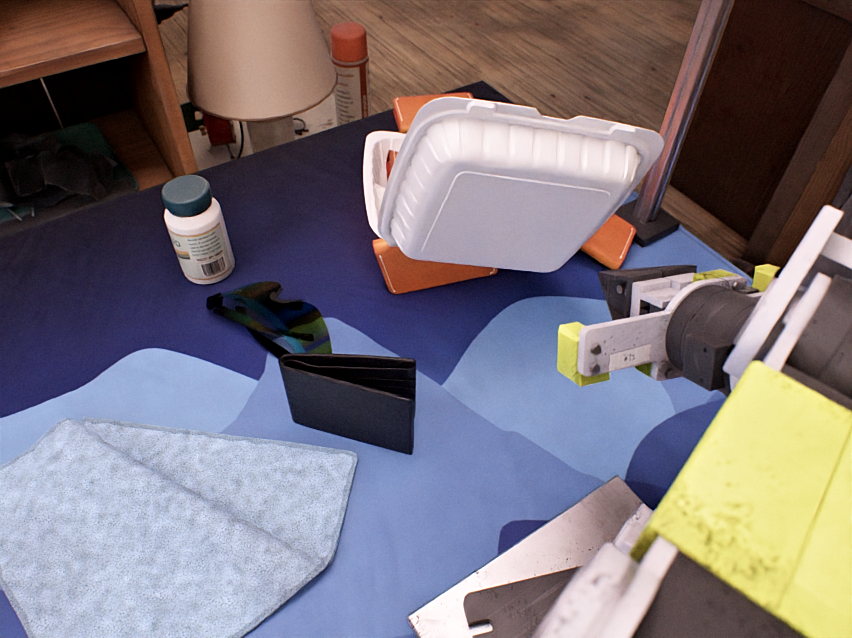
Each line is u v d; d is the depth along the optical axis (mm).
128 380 582
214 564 464
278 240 712
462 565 477
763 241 1888
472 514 504
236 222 731
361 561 478
